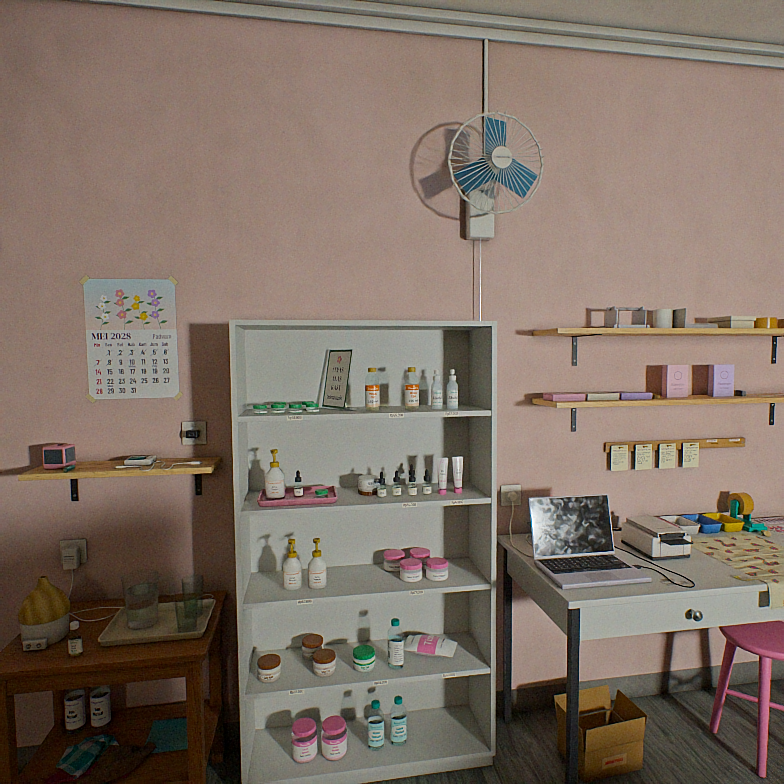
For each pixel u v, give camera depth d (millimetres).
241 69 1886
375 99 1970
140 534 1922
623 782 1842
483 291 2083
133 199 1852
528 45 2055
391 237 2010
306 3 1864
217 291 1917
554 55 2075
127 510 1910
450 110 2019
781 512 2374
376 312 2018
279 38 1901
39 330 1827
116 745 1722
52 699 1905
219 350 1930
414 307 2041
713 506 2314
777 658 1834
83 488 1881
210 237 1902
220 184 1897
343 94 1950
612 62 2116
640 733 1885
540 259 2115
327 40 1929
